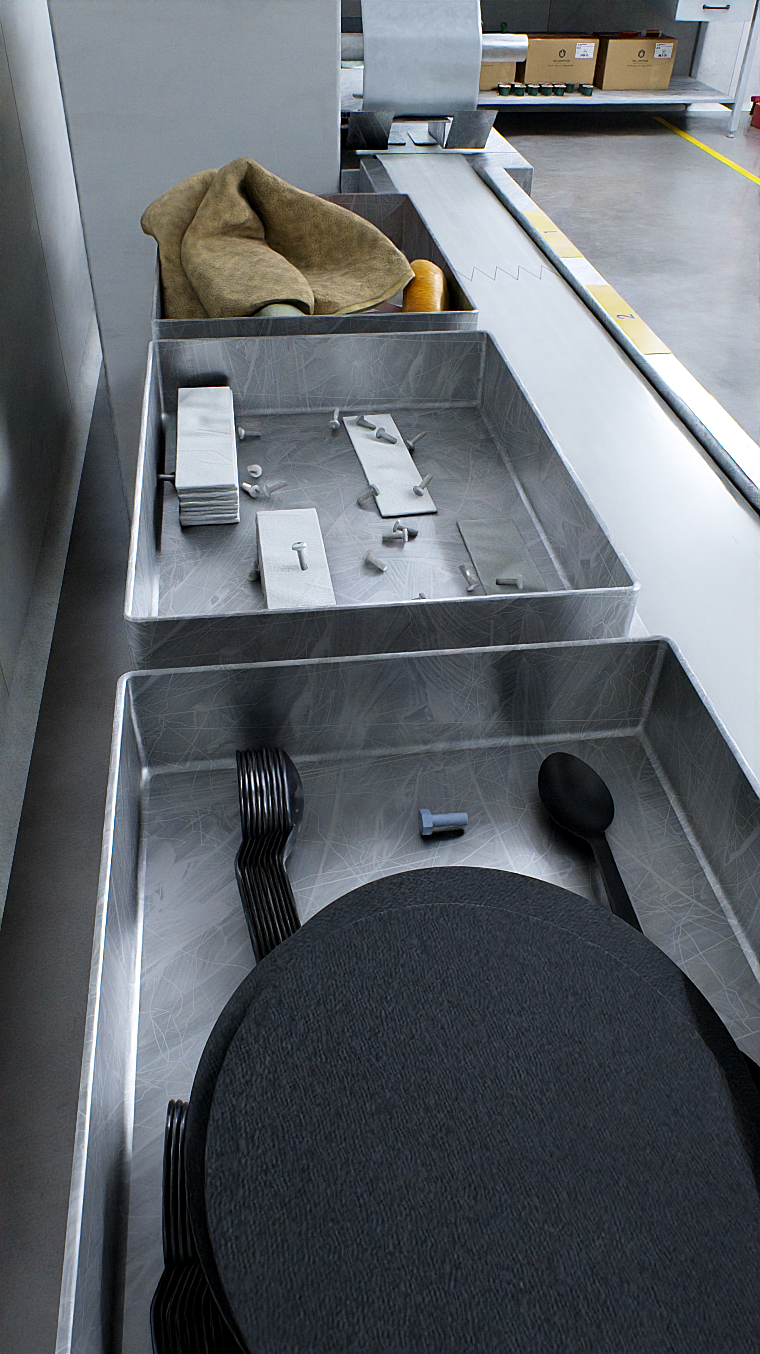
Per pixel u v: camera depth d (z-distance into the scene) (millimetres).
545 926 411
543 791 511
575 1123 353
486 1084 357
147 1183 366
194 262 912
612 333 1070
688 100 5450
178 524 715
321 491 755
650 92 5576
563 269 1212
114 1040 377
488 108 5992
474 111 1600
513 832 500
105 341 1718
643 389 966
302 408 857
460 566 652
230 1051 348
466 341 838
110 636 2016
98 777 1716
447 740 544
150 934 449
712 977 438
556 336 1064
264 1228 310
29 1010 1375
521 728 546
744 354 3206
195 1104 339
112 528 2327
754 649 656
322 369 837
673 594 703
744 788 445
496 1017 377
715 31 5901
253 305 876
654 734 542
